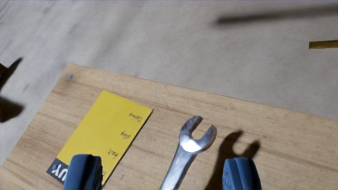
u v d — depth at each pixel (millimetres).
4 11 1225
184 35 781
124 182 634
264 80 637
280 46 657
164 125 655
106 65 851
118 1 952
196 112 636
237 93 650
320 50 615
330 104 562
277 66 639
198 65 723
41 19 1088
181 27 797
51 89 903
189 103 653
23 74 990
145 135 663
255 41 688
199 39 756
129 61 821
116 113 719
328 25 632
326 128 520
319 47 454
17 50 1065
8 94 977
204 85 692
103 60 865
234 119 595
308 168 505
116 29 899
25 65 1007
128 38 861
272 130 556
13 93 969
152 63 784
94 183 158
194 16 795
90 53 900
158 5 870
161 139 643
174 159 548
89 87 799
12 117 920
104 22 935
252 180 161
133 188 620
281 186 510
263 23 700
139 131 674
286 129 546
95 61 877
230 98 618
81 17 995
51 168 728
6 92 986
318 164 501
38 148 779
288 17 680
